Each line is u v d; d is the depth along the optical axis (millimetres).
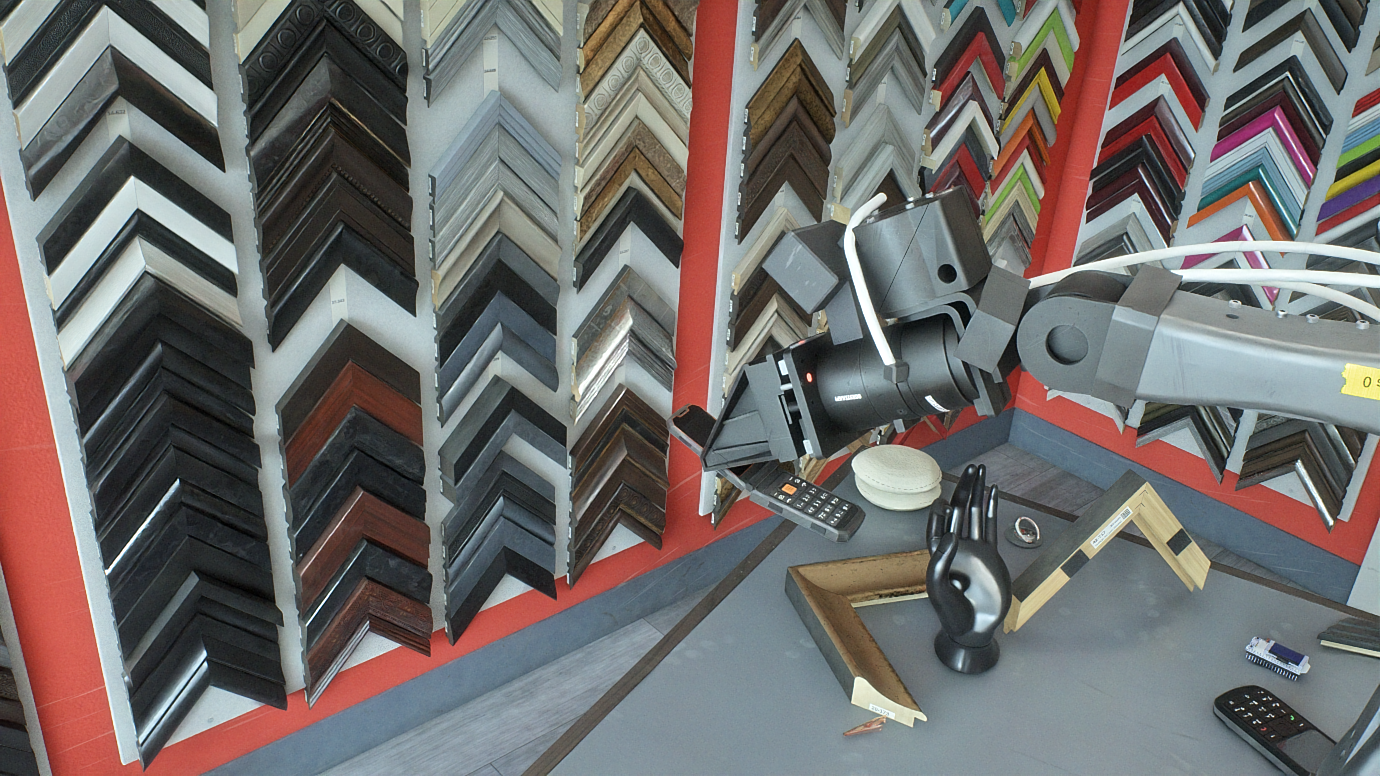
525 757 2073
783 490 824
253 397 1615
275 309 1589
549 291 1906
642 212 1975
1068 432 3071
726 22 1984
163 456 1576
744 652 1037
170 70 1389
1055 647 1071
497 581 2066
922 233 693
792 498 818
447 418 1861
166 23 1369
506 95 1736
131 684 1666
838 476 1317
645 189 1971
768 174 2144
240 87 1471
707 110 2031
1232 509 2780
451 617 2034
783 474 842
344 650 1905
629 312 2046
